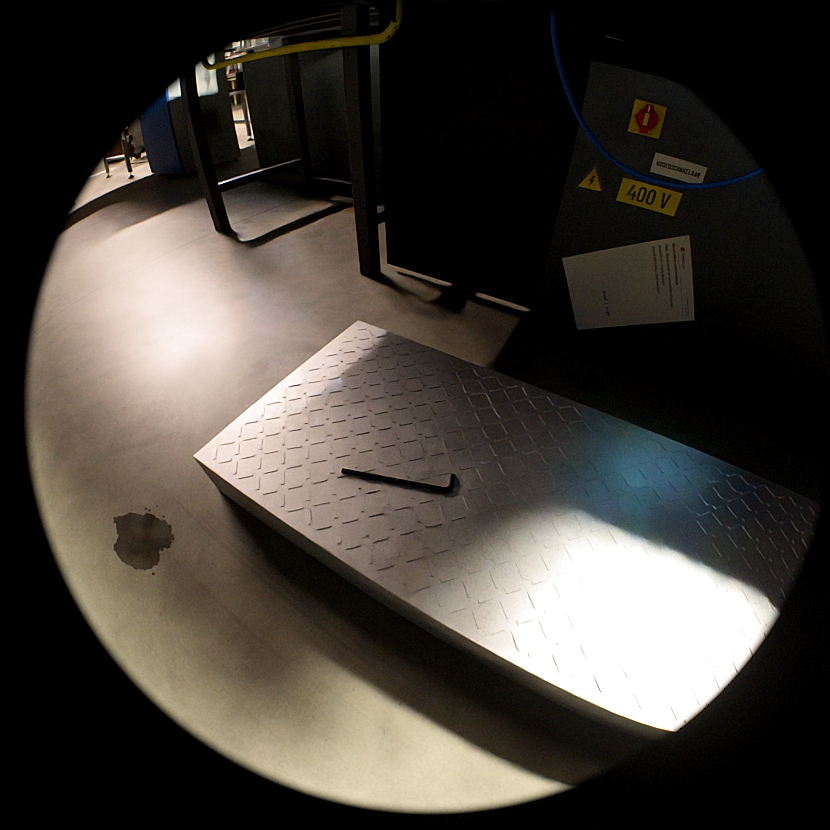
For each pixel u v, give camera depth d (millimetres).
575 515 580
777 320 698
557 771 416
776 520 566
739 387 838
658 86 563
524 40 734
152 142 2425
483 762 431
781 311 682
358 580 554
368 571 510
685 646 436
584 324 975
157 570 594
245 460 634
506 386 792
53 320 1162
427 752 440
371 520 565
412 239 1281
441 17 774
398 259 1370
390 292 1295
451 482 609
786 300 662
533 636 455
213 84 2354
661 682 405
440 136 999
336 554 525
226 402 892
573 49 697
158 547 624
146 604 550
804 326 664
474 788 404
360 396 756
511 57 776
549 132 853
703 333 815
